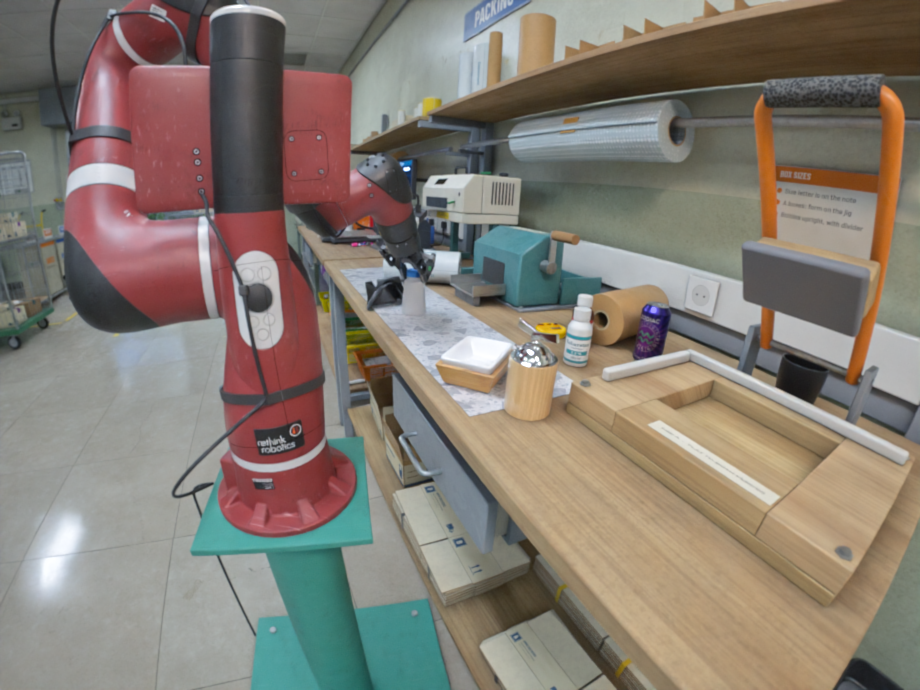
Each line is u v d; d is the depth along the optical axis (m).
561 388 0.656
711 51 0.597
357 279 1.319
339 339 1.711
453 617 0.912
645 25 0.695
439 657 0.942
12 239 2.384
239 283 0.389
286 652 0.897
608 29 1.038
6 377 2.039
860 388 0.437
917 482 0.404
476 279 1.207
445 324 0.927
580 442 0.514
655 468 0.442
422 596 1.141
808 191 0.661
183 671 0.790
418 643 0.977
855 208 0.585
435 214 1.544
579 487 0.430
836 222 0.623
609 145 0.888
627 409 0.499
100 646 0.780
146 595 0.969
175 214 4.286
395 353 0.757
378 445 1.595
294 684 0.818
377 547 1.313
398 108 2.839
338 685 0.697
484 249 1.172
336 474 0.577
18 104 3.602
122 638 0.822
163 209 0.374
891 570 0.283
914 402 0.505
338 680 0.689
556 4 1.206
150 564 1.076
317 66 4.671
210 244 0.421
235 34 0.310
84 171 0.368
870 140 0.538
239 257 0.393
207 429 1.851
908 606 0.516
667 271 0.981
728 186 0.830
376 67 3.297
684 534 0.360
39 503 1.179
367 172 0.651
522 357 0.541
